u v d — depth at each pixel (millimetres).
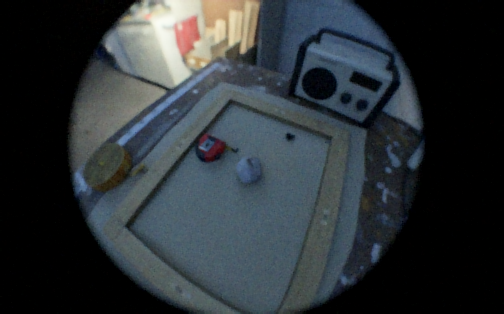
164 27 1272
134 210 286
